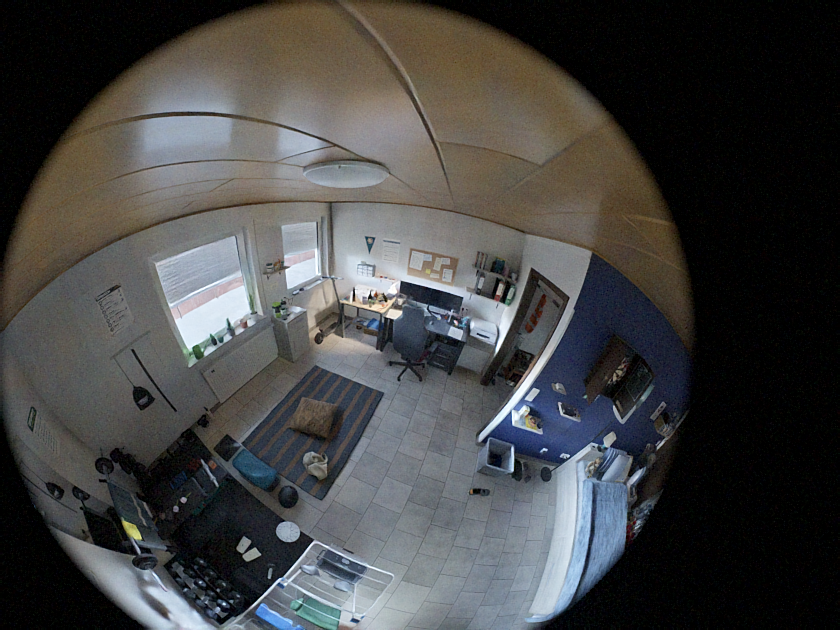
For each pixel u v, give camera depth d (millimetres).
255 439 2130
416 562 989
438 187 866
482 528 1127
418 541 1182
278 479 1672
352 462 1976
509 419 1585
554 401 1188
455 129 198
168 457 1608
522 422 1365
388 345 3722
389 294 3485
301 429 2202
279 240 2557
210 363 2157
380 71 79
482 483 1575
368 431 2308
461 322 3044
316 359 3387
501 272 2295
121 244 844
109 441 932
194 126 135
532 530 836
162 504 1035
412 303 3498
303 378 3008
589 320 745
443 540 1137
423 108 157
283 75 80
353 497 1641
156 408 1559
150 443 1466
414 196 1508
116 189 173
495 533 1021
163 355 1582
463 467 1796
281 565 968
